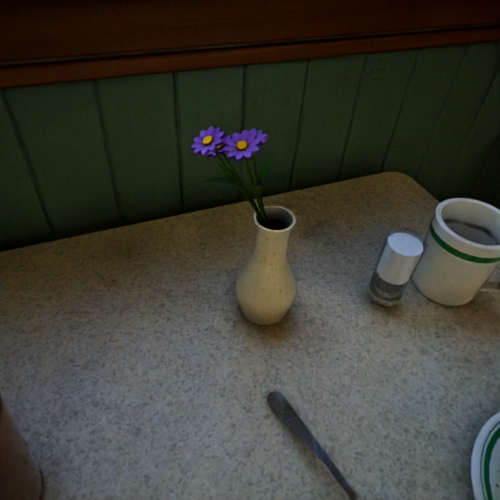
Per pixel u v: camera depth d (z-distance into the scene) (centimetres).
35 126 46.5
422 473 35.3
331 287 49.5
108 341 42.4
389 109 65.3
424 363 42.9
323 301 47.9
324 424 37.7
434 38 58.4
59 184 52.2
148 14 42.6
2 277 47.4
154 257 51.2
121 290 47.2
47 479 33.2
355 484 34.4
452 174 83.2
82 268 49.2
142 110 50.0
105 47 43.1
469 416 39.2
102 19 41.3
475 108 72.9
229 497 33.1
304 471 34.8
